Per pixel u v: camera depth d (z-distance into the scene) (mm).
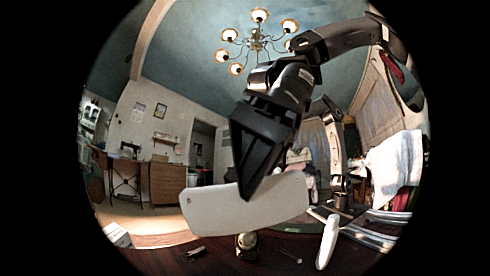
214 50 1128
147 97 1296
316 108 305
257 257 141
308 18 590
